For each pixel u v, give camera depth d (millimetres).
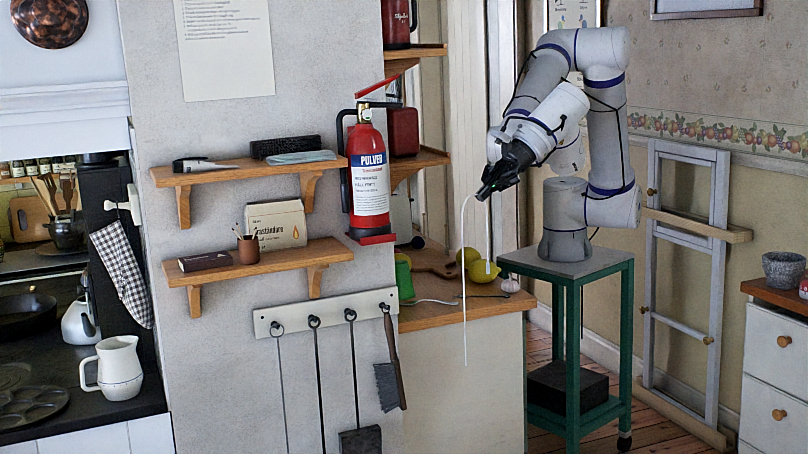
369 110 1875
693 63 3090
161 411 1944
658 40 3260
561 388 2999
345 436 2070
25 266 3074
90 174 2037
